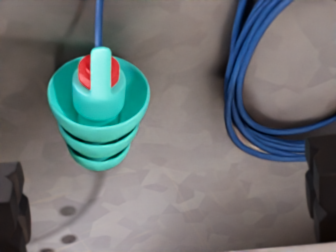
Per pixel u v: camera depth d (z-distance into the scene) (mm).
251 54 282
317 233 185
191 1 279
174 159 332
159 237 367
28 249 362
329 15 290
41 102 303
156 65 297
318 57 303
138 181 339
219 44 293
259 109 318
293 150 325
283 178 348
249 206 359
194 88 307
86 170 331
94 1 274
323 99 318
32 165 325
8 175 185
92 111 275
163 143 325
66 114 286
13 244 182
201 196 350
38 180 332
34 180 332
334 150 182
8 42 282
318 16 290
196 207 355
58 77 285
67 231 356
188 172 339
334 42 299
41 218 348
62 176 332
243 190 351
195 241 372
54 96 283
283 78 308
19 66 290
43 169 328
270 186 351
